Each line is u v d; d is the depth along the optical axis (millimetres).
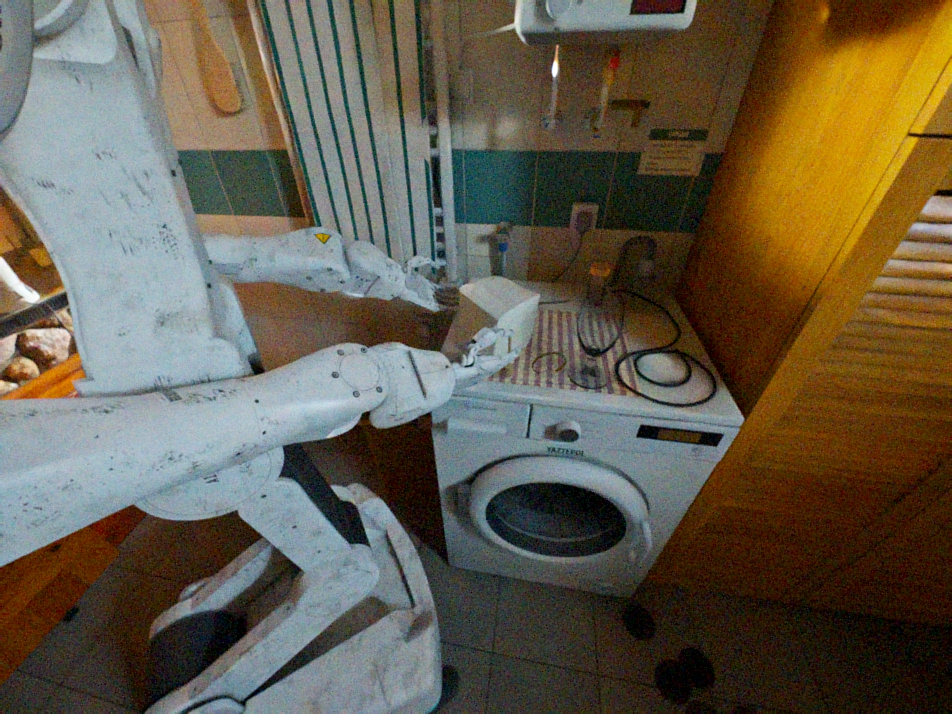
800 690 955
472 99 877
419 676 716
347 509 768
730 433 658
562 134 909
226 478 428
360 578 691
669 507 823
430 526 1349
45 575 1044
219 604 768
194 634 708
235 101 952
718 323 825
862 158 480
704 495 838
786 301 607
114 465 240
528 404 713
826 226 534
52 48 214
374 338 1416
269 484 466
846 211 500
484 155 967
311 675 719
